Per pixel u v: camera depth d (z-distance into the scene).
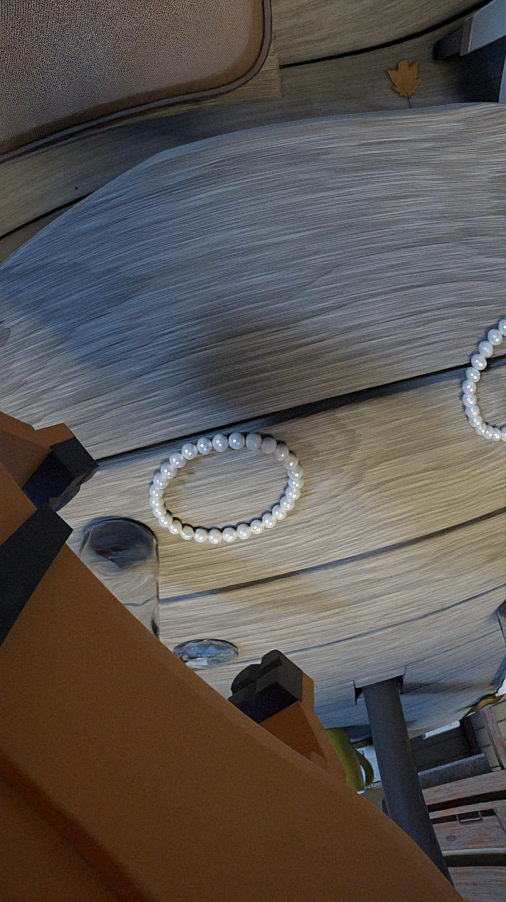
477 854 1.715
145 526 0.223
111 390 0.172
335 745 0.511
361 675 0.397
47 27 0.225
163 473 0.193
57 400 0.172
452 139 0.117
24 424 0.097
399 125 0.115
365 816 0.065
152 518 0.219
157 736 0.051
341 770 0.086
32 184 0.697
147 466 0.198
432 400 0.190
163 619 0.283
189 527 0.222
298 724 0.097
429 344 0.172
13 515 0.061
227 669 0.347
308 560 0.254
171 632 0.296
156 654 0.065
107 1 0.220
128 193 0.126
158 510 0.208
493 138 0.116
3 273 0.135
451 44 0.558
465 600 0.328
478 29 0.519
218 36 0.237
